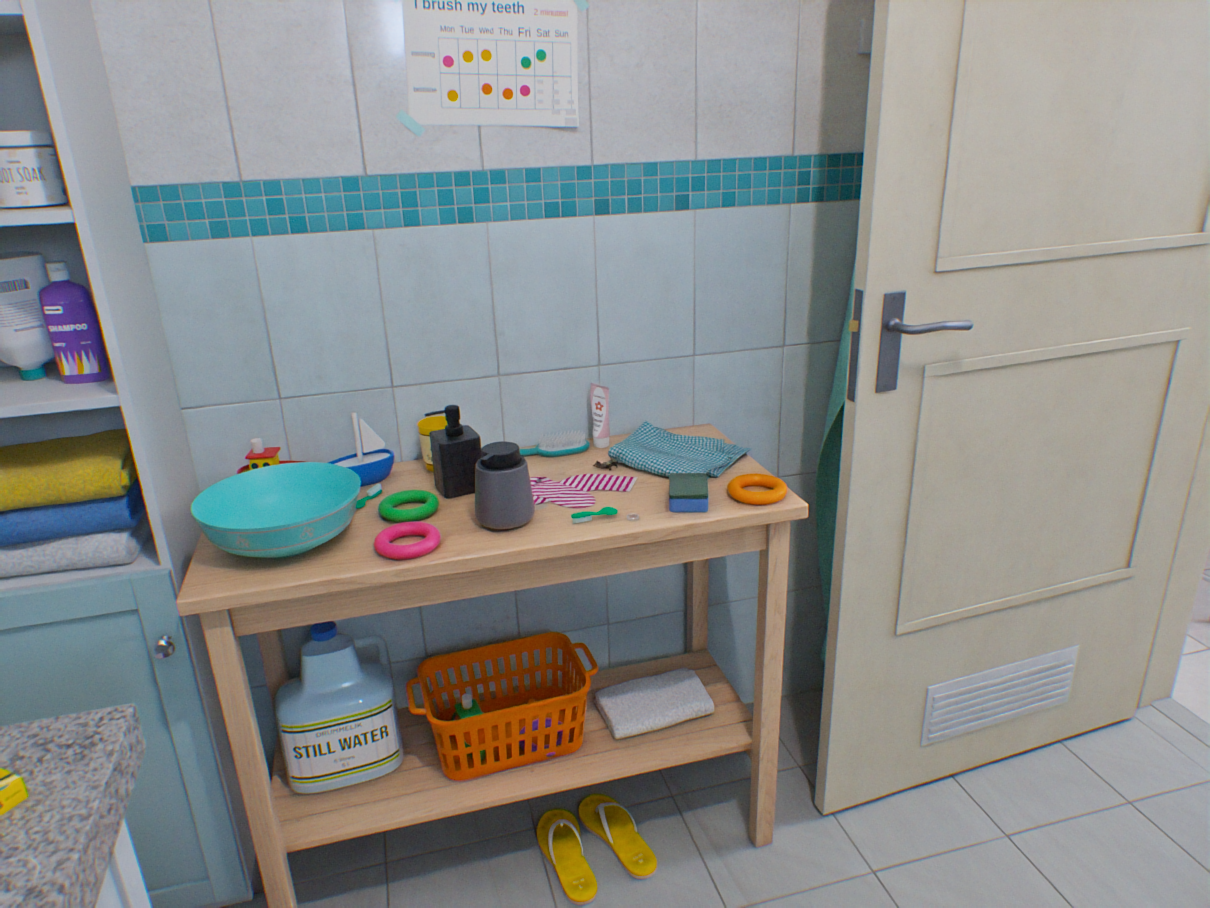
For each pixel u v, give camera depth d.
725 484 1.518
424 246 1.547
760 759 1.633
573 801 1.846
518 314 1.636
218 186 1.425
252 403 1.561
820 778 1.760
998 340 1.502
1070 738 1.982
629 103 1.556
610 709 1.722
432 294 1.580
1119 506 1.757
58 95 1.096
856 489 1.508
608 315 1.685
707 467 1.536
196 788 1.466
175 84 1.360
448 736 1.536
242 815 1.599
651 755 1.642
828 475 1.949
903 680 1.716
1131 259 1.542
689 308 1.725
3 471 1.290
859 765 1.758
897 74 1.266
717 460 1.577
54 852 0.685
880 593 1.613
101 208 1.216
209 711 1.455
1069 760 1.916
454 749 1.554
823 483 1.951
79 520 1.301
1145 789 1.829
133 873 0.895
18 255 1.291
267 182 1.443
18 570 1.304
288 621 1.288
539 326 1.655
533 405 1.708
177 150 1.392
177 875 1.524
